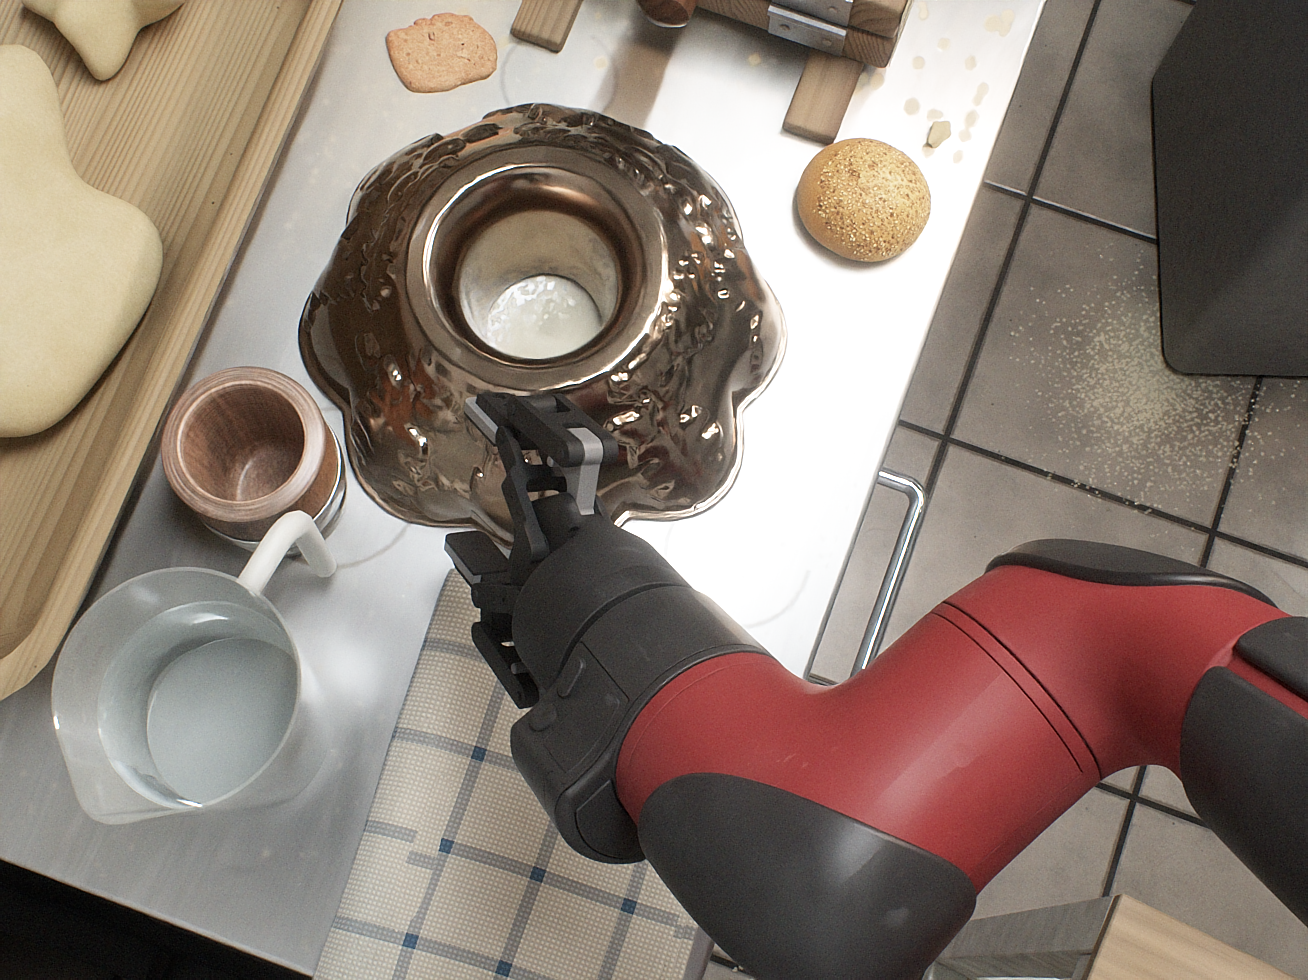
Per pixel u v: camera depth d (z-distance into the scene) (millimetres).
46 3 984
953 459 1898
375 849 901
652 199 919
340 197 1013
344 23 1042
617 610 692
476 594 824
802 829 588
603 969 897
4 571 934
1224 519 1886
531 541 758
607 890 908
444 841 913
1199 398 1921
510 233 953
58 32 1017
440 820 914
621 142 956
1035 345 1934
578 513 746
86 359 925
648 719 651
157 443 973
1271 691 532
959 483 1891
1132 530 1881
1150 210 1978
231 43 1017
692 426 925
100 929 1331
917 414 1911
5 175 917
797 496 971
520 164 919
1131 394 1921
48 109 950
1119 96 2014
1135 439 1907
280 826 920
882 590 1062
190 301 883
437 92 1031
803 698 635
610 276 945
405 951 896
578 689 686
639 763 648
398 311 902
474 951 899
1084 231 1970
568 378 889
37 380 910
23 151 928
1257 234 1629
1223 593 576
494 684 932
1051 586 607
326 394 977
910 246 1011
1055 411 1914
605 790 670
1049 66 2023
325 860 916
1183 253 1857
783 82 1037
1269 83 1612
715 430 937
